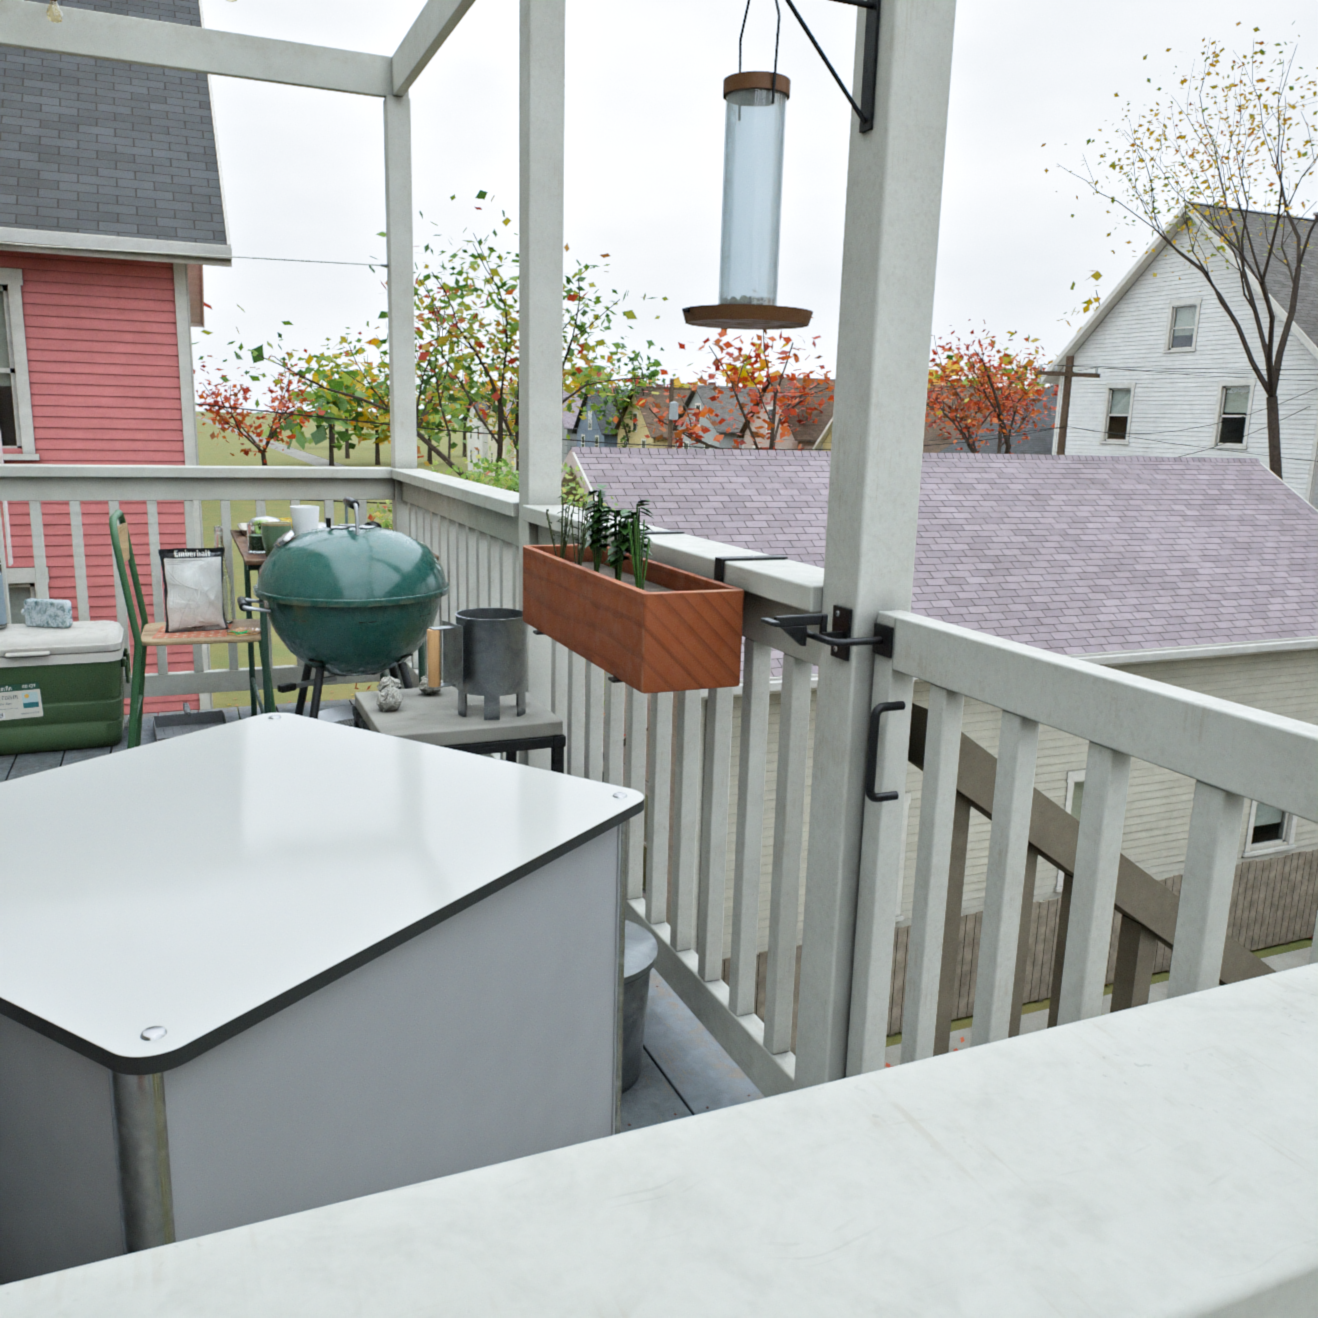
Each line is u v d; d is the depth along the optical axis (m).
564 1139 0.864
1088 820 1.127
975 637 1.276
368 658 2.881
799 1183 0.321
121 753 0.944
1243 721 0.950
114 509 4.036
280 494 4.250
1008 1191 0.320
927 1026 1.426
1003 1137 0.345
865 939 1.512
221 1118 0.565
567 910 0.825
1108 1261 0.294
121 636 3.881
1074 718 1.131
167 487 4.089
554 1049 0.834
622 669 1.694
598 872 0.857
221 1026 0.532
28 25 3.647
